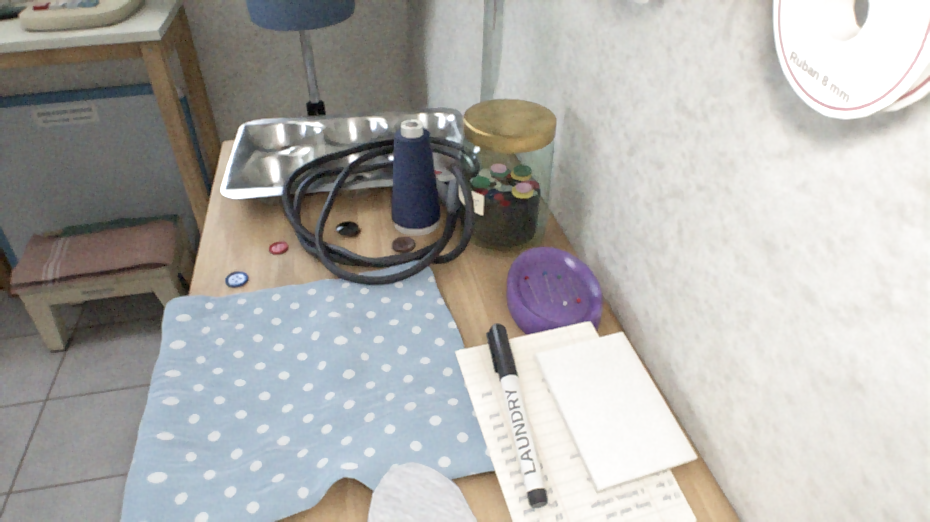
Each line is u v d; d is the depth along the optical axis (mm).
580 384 387
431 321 457
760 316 303
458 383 408
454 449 365
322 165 607
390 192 618
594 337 419
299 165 622
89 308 1629
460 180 488
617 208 452
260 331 445
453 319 458
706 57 318
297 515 336
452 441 369
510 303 462
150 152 1512
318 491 340
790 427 290
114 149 1486
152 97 1440
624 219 443
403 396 398
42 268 1343
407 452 363
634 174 418
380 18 1474
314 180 571
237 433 370
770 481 311
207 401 391
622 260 455
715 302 341
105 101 1419
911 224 211
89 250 1408
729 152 310
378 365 420
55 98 1387
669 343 400
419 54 1360
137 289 1434
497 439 362
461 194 520
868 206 229
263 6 1040
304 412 387
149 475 340
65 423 1322
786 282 280
